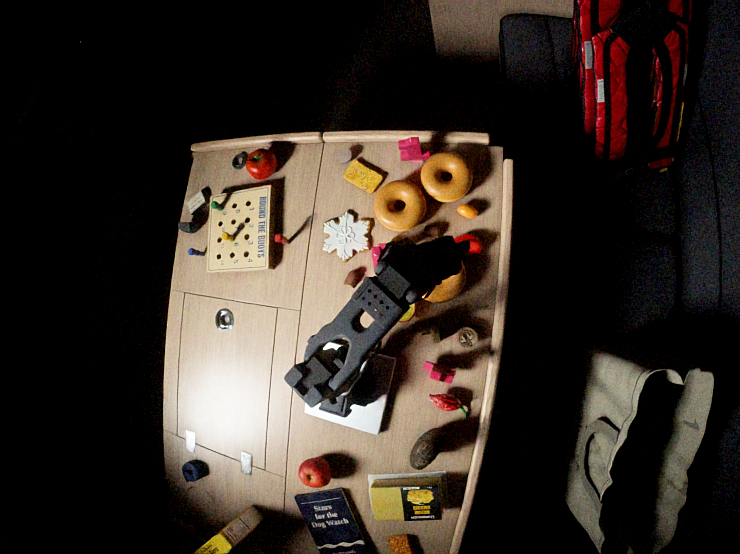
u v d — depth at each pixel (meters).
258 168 0.670
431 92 1.391
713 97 0.516
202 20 1.655
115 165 1.627
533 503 0.742
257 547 0.647
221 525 0.676
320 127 1.512
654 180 0.726
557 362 0.765
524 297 0.805
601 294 0.746
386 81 1.451
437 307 0.604
